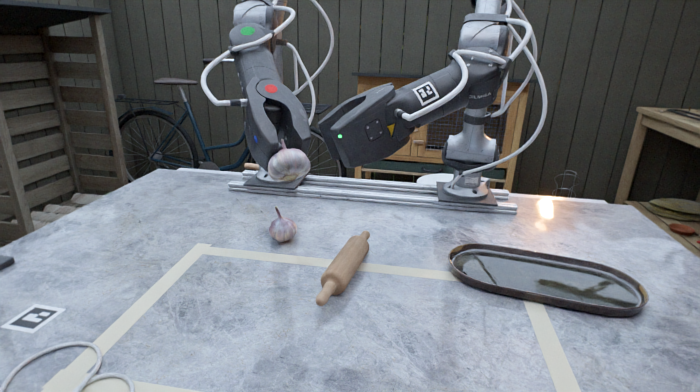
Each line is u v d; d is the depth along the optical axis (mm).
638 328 586
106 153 3215
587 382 491
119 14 3130
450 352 531
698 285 694
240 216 908
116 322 570
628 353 538
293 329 565
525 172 2959
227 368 497
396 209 966
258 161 608
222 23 3007
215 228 849
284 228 782
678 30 2506
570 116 2779
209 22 3022
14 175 2061
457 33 2737
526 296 633
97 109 3093
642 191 2854
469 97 615
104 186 2897
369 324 579
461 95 591
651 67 2596
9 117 2443
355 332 562
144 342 535
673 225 2399
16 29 2439
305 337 551
